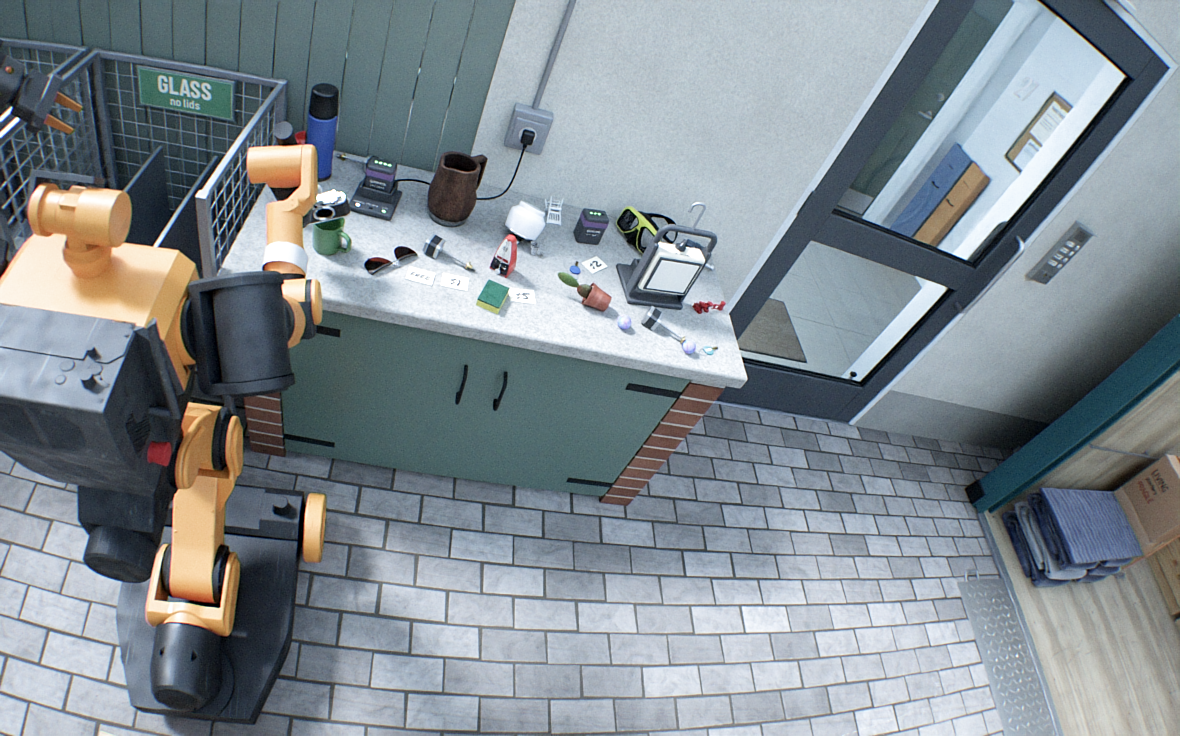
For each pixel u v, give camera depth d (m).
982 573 2.598
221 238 1.781
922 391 2.794
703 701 1.792
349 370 1.546
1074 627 2.537
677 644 1.900
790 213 1.964
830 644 2.083
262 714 1.336
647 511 2.214
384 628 1.618
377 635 1.597
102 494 0.757
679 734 1.694
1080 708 2.197
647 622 1.920
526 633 1.762
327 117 1.415
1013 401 2.955
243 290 0.675
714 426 2.617
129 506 0.773
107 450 0.576
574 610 1.866
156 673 1.044
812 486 2.587
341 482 1.863
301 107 1.561
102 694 1.182
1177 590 2.908
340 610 1.604
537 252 1.652
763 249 2.070
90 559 0.736
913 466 2.927
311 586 1.616
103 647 1.258
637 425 1.816
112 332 0.587
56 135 1.477
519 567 1.900
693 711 1.759
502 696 1.609
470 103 1.610
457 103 1.606
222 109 1.482
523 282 1.574
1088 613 2.642
